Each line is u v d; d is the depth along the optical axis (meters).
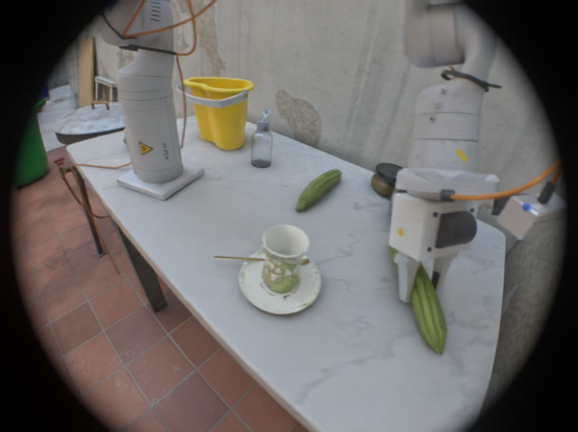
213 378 0.856
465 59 0.211
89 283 1.088
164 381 0.820
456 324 0.300
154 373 0.835
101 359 0.833
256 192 0.499
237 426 0.741
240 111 0.598
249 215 0.436
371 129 0.628
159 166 0.441
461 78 0.209
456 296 0.338
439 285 0.316
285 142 0.742
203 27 0.848
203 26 0.845
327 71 0.634
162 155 0.432
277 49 0.699
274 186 0.527
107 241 1.318
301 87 0.707
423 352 0.267
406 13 0.217
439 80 0.480
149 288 0.933
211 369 0.881
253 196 0.486
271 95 0.790
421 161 0.253
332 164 0.652
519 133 0.421
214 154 0.621
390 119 0.586
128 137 0.413
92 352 0.845
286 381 0.231
